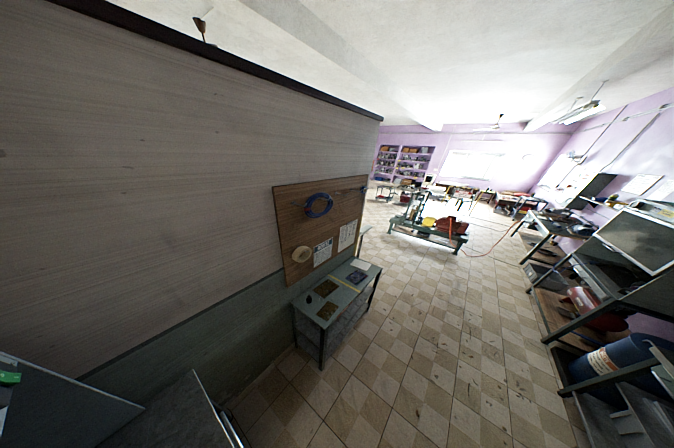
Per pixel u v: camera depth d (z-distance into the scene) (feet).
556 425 3.481
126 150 1.109
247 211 1.931
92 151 1.015
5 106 0.792
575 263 5.397
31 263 1.015
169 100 1.159
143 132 1.131
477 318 5.702
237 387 3.287
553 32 5.364
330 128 2.361
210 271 1.891
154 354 1.799
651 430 2.654
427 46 6.444
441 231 9.362
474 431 3.338
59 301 1.157
